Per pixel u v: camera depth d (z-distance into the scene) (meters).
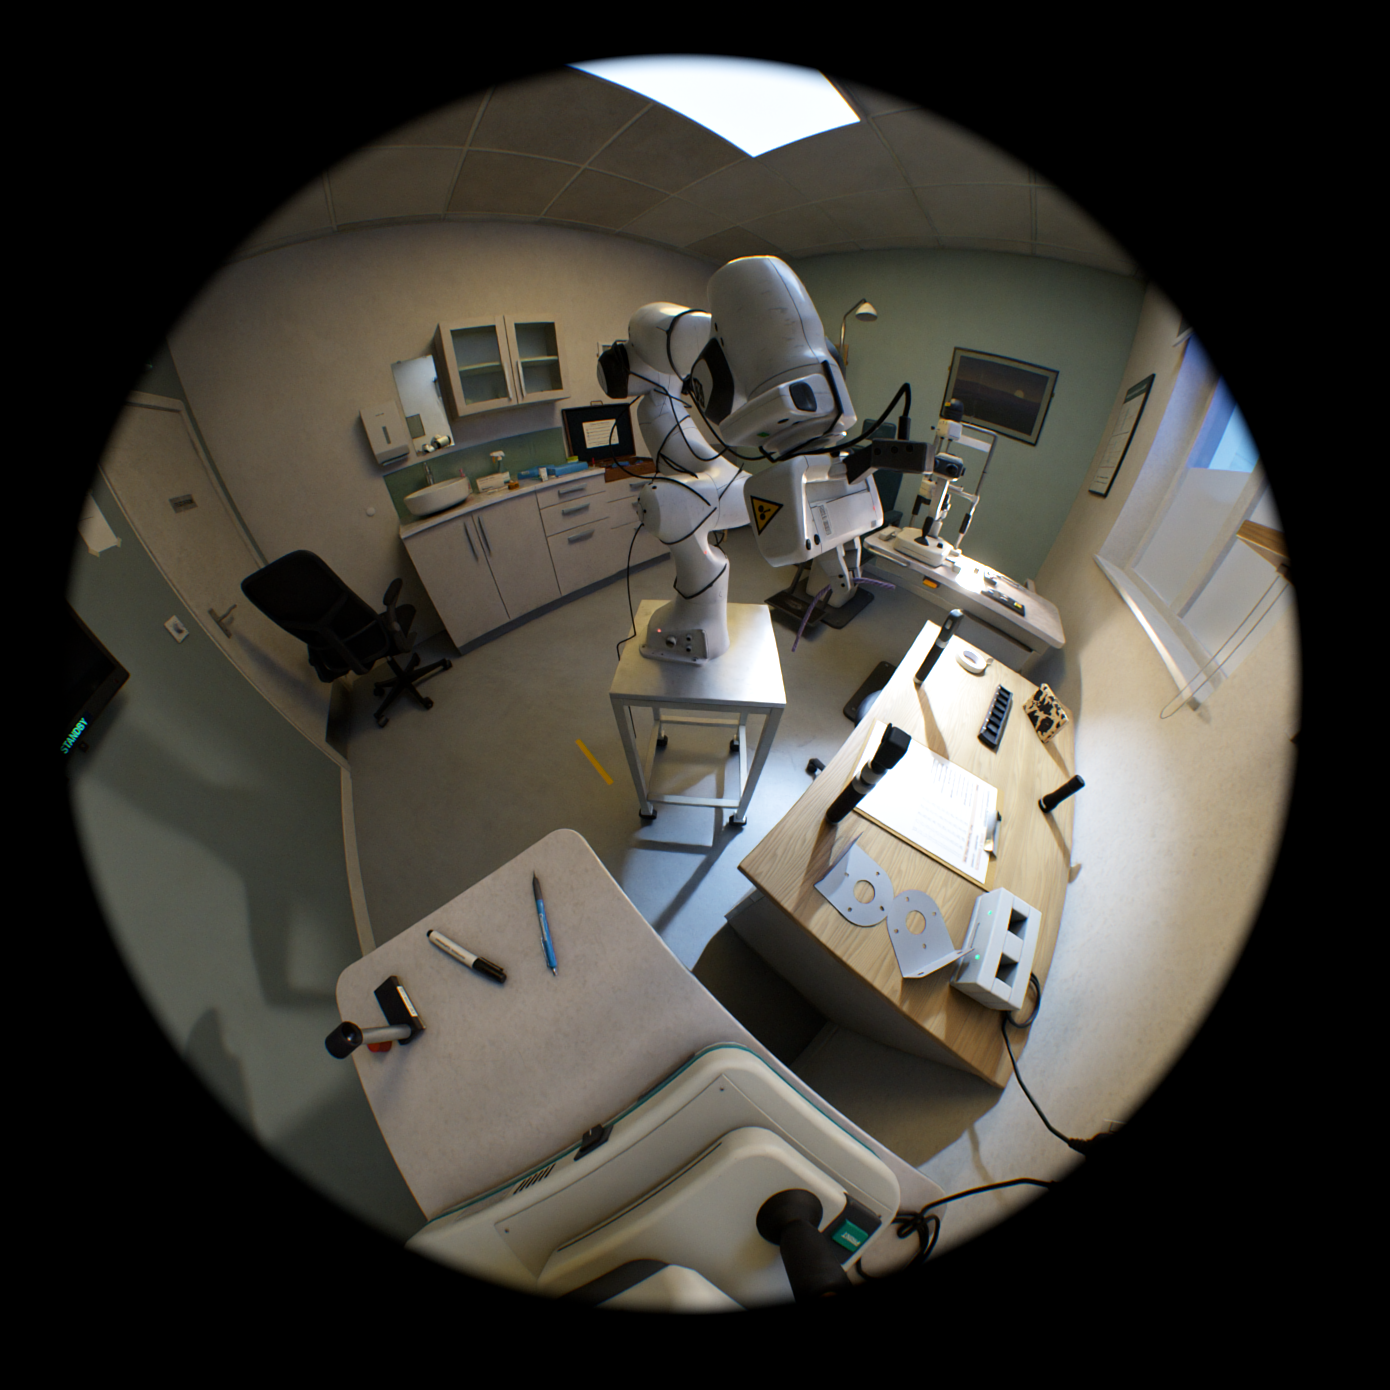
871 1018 0.386
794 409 0.168
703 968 0.830
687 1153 0.125
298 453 0.930
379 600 1.734
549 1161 0.126
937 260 0.849
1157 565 0.445
